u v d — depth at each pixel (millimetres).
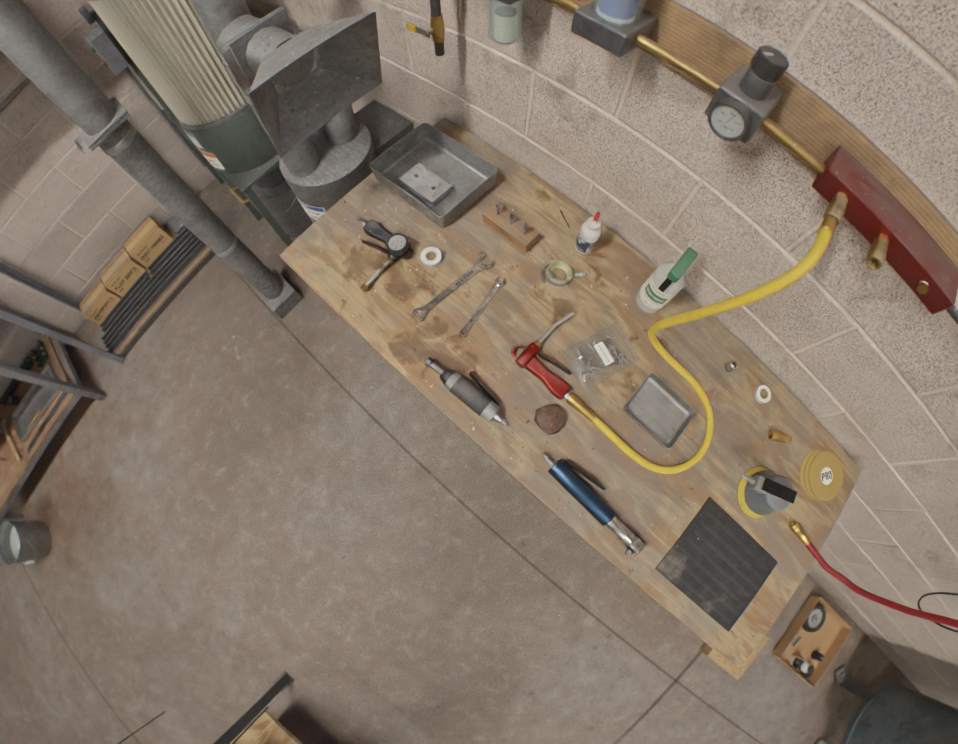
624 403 870
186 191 1041
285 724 1430
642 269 941
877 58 290
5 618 1461
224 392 1780
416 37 848
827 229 381
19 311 1469
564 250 952
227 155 1240
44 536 1548
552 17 583
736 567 779
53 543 1590
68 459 1699
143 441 1726
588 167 859
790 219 571
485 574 1604
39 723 1314
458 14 705
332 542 1633
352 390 1778
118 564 1582
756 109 398
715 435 851
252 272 1529
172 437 1732
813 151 443
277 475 1696
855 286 549
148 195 1775
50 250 1459
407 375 887
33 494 1648
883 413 665
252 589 1579
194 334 1848
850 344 638
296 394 1776
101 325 1774
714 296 875
